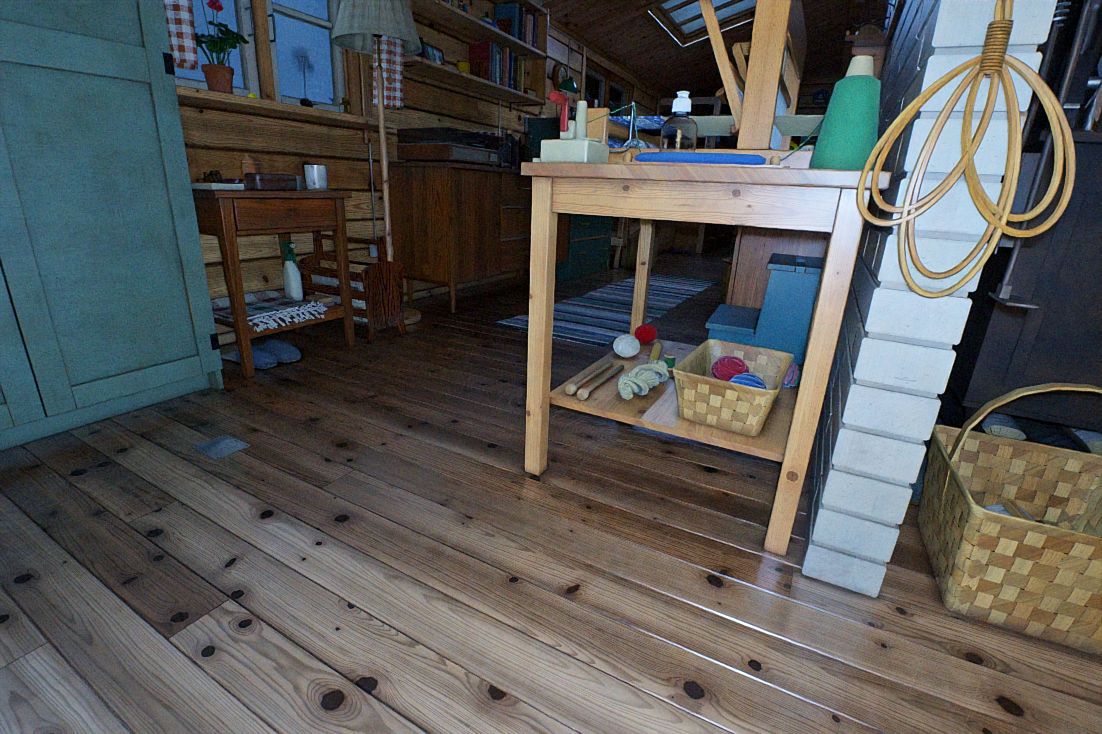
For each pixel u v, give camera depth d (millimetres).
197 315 1430
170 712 599
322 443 1261
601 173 878
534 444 1141
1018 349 1069
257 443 1244
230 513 977
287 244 1935
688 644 736
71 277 1162
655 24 3968
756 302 2001
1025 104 582
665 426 1018
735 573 883
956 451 863
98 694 613
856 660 716
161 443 1219
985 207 582
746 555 929
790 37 937
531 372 1091
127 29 1158
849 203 732
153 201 1283
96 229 1187
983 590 770
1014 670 702
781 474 890
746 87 928
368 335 2048
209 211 1517
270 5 1915
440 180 2358
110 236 1216
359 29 1892
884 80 1466
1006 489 987
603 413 1080
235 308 1571
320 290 2110
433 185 2385
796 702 652
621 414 1062
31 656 653
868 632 765
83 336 1205
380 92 2112
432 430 1356
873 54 1690
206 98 1599
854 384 759
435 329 2315
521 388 1672
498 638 733
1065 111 1017
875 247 827
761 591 843
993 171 614
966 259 609
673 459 1262
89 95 1123
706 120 1085
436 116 2760
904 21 1131
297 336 2120
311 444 1253
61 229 1128
